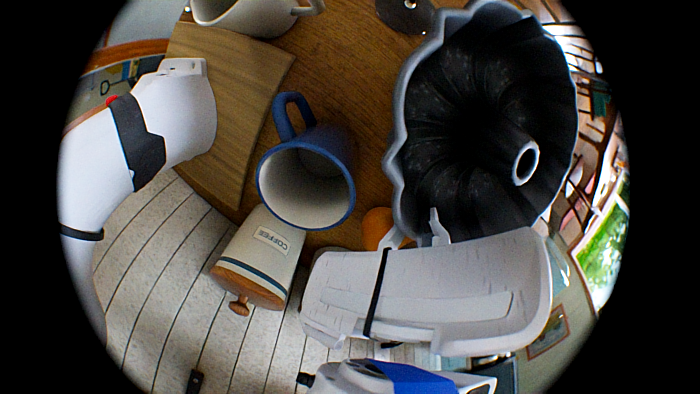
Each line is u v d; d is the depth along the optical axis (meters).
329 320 0.098
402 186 0.102
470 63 0.103
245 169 0.216
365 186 0.222
